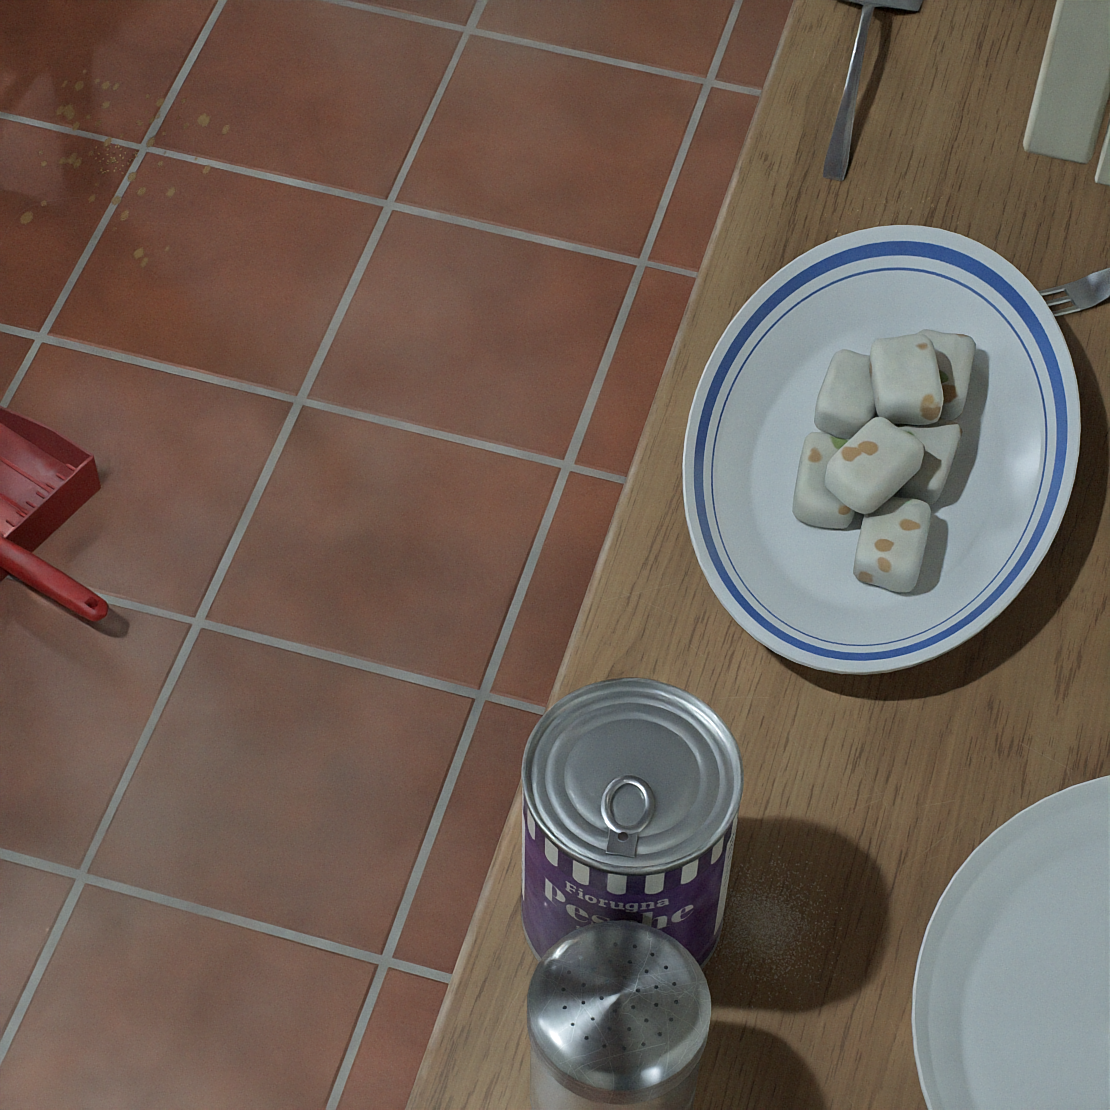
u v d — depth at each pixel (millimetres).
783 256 1260
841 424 1172
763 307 1209
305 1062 1913
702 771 956
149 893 1996
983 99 1326
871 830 1069
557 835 940
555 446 2262
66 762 2063
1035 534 1135
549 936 1002
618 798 949
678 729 967
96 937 1971
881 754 1091
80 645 2130
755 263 1257
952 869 1059
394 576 2176
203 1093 1897
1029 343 1204
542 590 2170
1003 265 1223
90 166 2456
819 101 1324
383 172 2457
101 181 2444
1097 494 1175
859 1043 1012
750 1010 1020
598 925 944
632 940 938
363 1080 1905
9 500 2212
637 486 1174
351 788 2053
